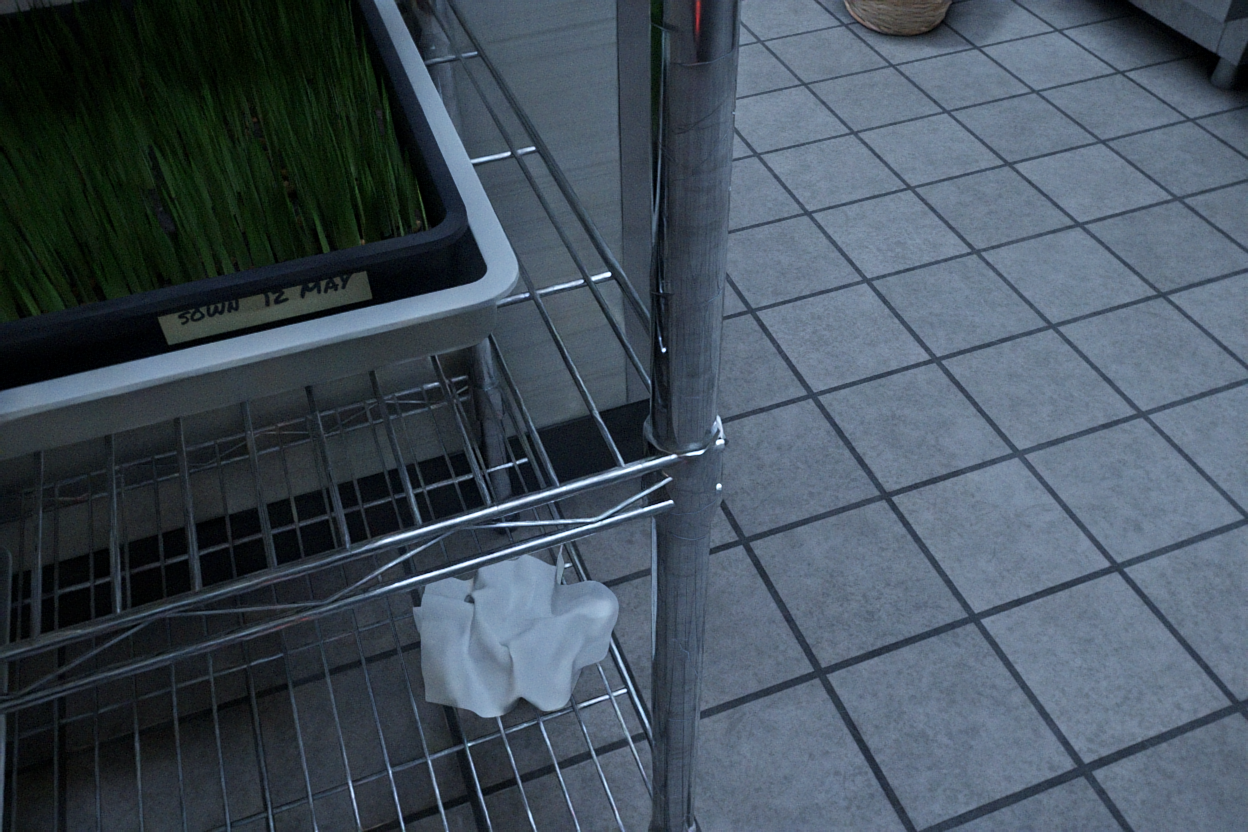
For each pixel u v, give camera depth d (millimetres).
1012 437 1146
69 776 896
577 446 1062
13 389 373
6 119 480
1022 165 1517
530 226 870
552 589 777
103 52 537
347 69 499
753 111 1639
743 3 1905
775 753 897
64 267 416
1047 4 1876
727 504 1089
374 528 1037
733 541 1055
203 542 969
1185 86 1664
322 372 413
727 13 278
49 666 972
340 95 484
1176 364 1221
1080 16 1841
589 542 1058
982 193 1470
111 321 379
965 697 929
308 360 406
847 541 1052
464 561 390
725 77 291
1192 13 1630
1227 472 1105
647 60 805
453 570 388
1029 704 923
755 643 973
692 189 313
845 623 985
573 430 1044
